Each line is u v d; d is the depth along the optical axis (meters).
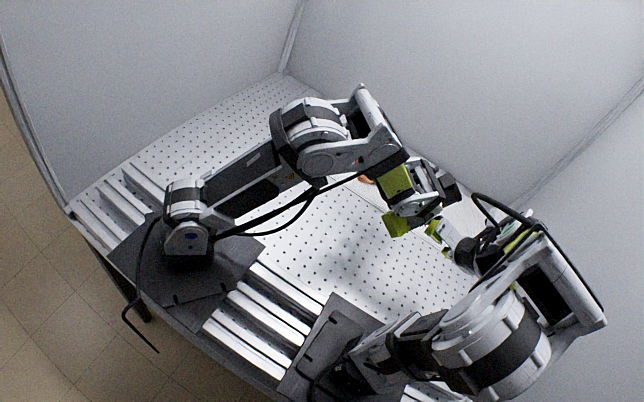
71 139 0.434
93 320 1.057
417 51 0.788
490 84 0.739
